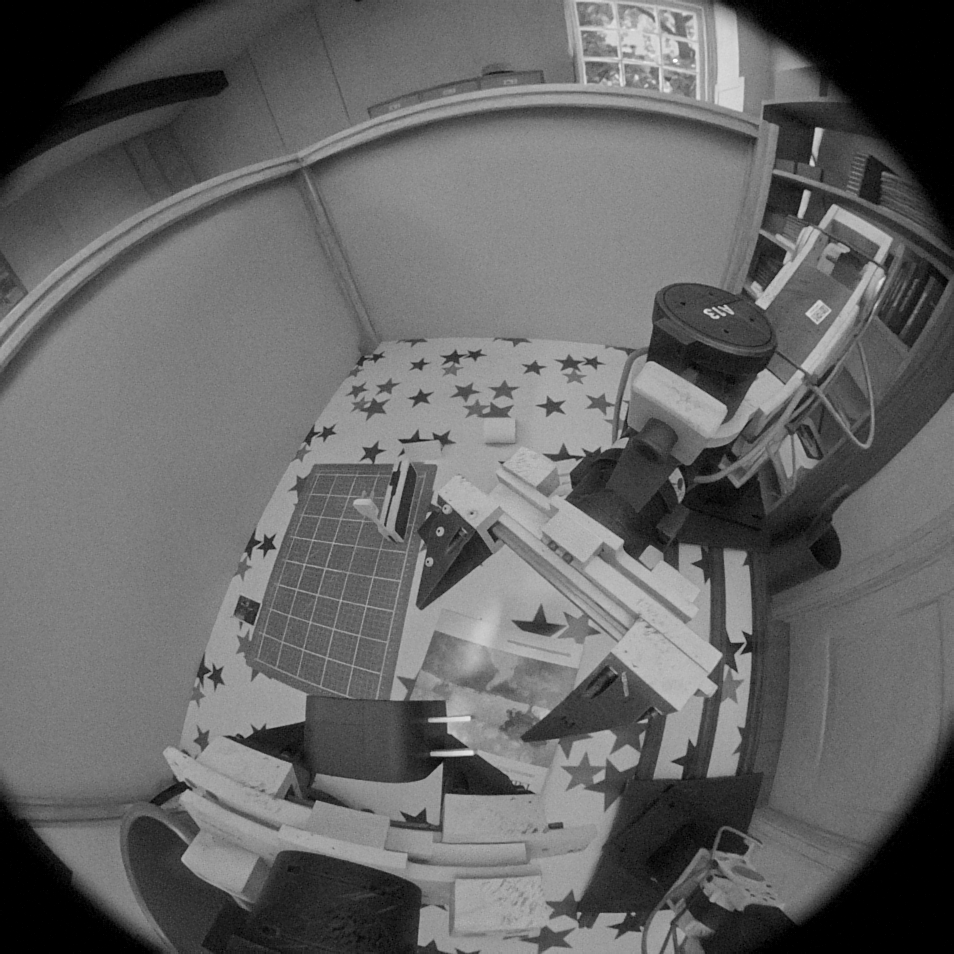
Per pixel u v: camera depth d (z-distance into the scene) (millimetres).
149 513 350
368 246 608
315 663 417
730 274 384
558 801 262
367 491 577
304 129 1041
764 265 776
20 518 136
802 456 684
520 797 90
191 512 432
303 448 687
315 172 429
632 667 105
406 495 516
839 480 537
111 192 648
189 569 430
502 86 611
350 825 62
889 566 332
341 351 769
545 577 162
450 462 580
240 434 521
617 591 126
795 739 519
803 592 731
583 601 145
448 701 356
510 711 336
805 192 401
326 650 427
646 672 101
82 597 225
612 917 124
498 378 685
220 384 452
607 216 424
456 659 386
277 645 440
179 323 338
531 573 443
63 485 202
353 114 976
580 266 542
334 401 761
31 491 153
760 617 303
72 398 199
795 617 798
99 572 259
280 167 353
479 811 83
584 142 306
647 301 553
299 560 523
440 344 809
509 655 377
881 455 374
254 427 552
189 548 431
